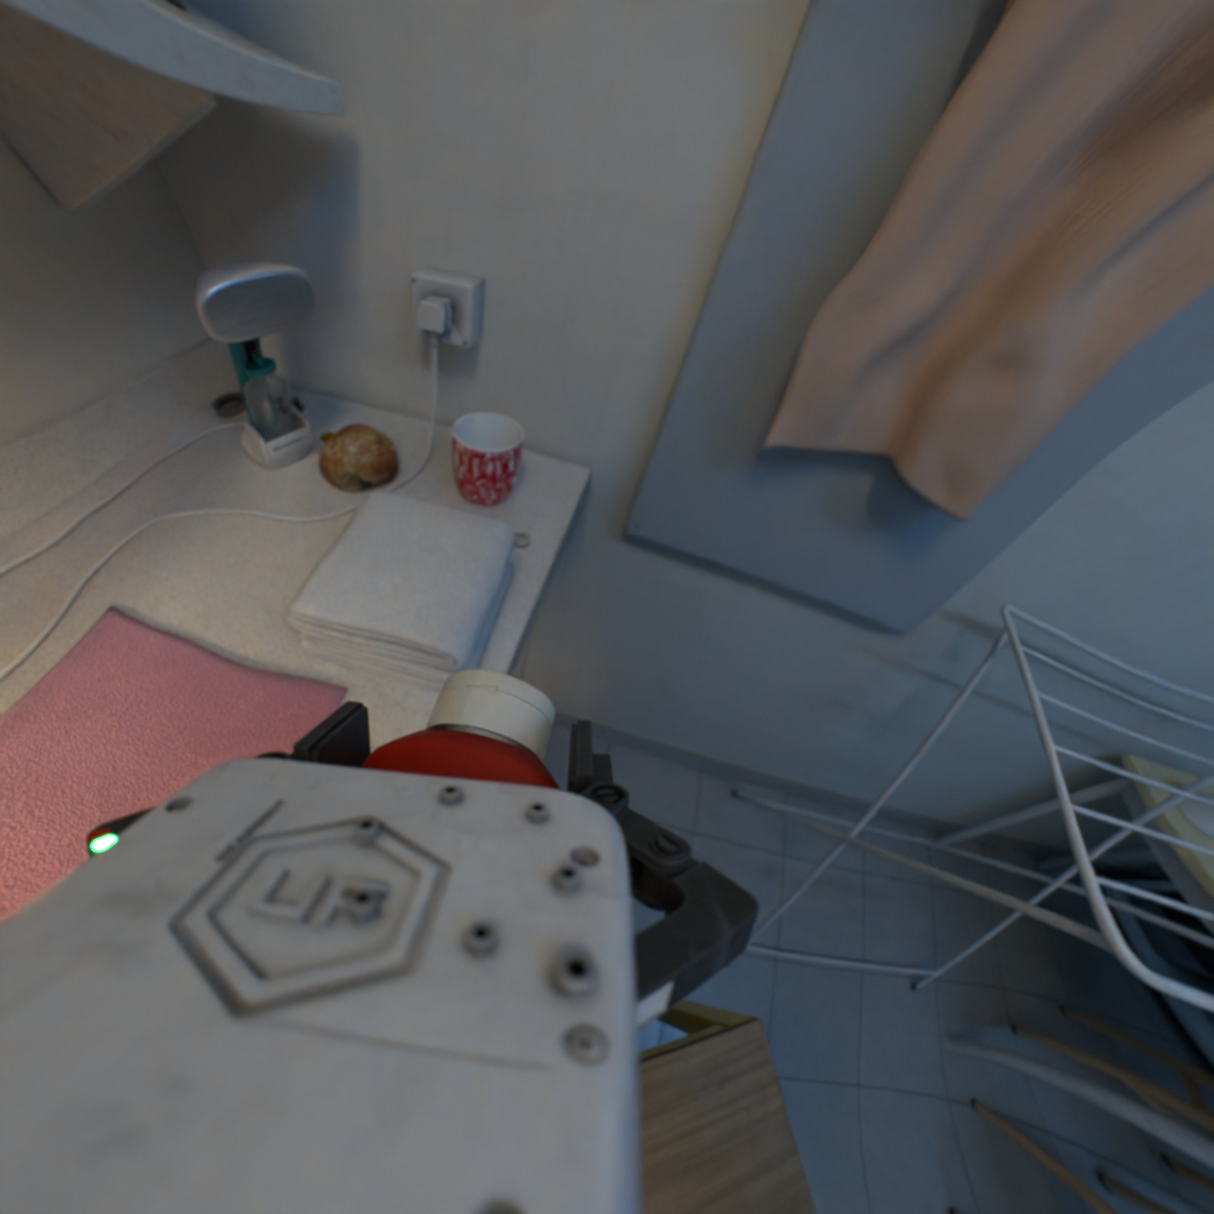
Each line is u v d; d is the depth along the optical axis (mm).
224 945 51
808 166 331
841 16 270
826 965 1159
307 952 54
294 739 381
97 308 437
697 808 1362
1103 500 503
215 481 528
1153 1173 1025
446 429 674
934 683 891
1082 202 289
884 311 371
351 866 72
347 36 344
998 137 266
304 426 549
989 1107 1003
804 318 442
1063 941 1311
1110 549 551
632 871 119
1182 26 246
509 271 497
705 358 506
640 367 563
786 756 1273
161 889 58
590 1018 53
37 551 411
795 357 478
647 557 818
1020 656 559
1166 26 244
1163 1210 927
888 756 1156
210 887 61
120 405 485
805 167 332
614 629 1000
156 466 522
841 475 576
